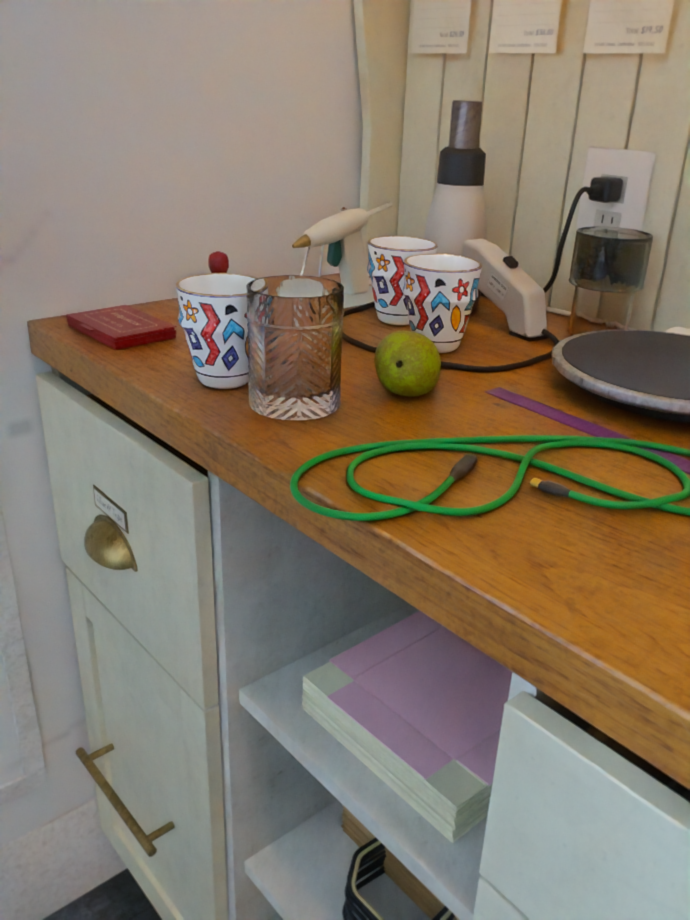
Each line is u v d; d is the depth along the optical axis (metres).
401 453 0.615
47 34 0.825
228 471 0.638
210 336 0.688
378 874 0.898
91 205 0.915
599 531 0.516
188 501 0.707
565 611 0.436
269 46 0.991
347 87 1.087
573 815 0.439
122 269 0.966
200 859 0.923
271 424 0.658
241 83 0.984
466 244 0.946
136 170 0.936
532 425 0.674
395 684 0.755
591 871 0.440
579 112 0.929
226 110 0.983
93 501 0.891
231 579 0.749
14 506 0.981
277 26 0.989
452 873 0.626
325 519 0.550
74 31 0.841
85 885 1.265
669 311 0.907
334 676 0.767
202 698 0.797
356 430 0.652
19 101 0.830
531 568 0.474
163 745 0.944
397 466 0.594
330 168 1.115
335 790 0.707
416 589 0.494
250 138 1.018
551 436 0.639
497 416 0.689
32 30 0.815
